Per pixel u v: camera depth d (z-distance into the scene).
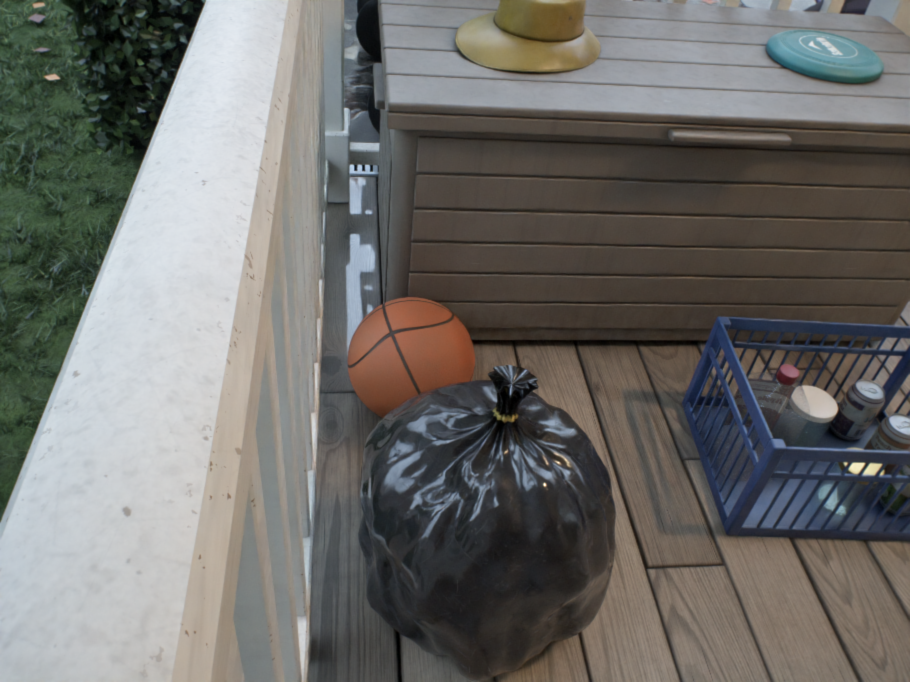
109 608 0.212
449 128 1.307
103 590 0.215
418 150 1.346
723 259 1.573
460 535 0.956
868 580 1.327
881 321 1.736
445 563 0.965
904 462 1.240
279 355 0.730
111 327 0.296
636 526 1.369
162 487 0.244
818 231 1.548
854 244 1.579
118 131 2.067
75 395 0.272
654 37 1.601
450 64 1.405
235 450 0.275
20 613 0.209
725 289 1.628
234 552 0.263
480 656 1.033
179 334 0.295
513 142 1.353
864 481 1.271
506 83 1.365
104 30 1.899
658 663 1.184
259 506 0.503
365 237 1.951
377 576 1.091
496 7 1.650
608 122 1.329
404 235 1.468
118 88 2.029
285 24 0.551
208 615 0.228
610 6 1.721
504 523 0.939
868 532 1.369
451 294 1.567
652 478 1.453
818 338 1.760
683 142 1.340
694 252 1.554
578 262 1.543
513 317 1.624
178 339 0.292
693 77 1.460
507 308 1.606
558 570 0.958
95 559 0.222
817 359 1.753
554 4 1.389
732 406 1.363
